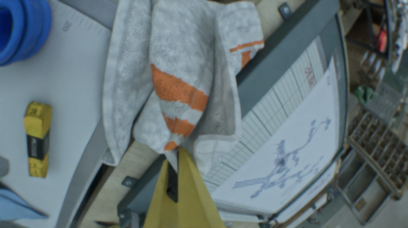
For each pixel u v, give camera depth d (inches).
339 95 12.58
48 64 3.86
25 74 3.60
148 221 2.09
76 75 4.55
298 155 15.62
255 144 11.65
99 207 12.13
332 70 9.63
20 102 4.05
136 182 11.25
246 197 17.16
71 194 7.74
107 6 3.49
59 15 3.02
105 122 5.29
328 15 5.78
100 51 4.39
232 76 3.55
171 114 3.83
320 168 22.70
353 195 82.90
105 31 4.03
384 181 57.25
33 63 3.55
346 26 31.72
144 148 9.90
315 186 31.74
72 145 6.10
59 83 4.44
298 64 8.22
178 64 4.10
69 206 8.28
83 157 6.63
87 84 4.91
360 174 83.23
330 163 24.15
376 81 31.66
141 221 11.85
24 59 3.04
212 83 4.99
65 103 4.97
